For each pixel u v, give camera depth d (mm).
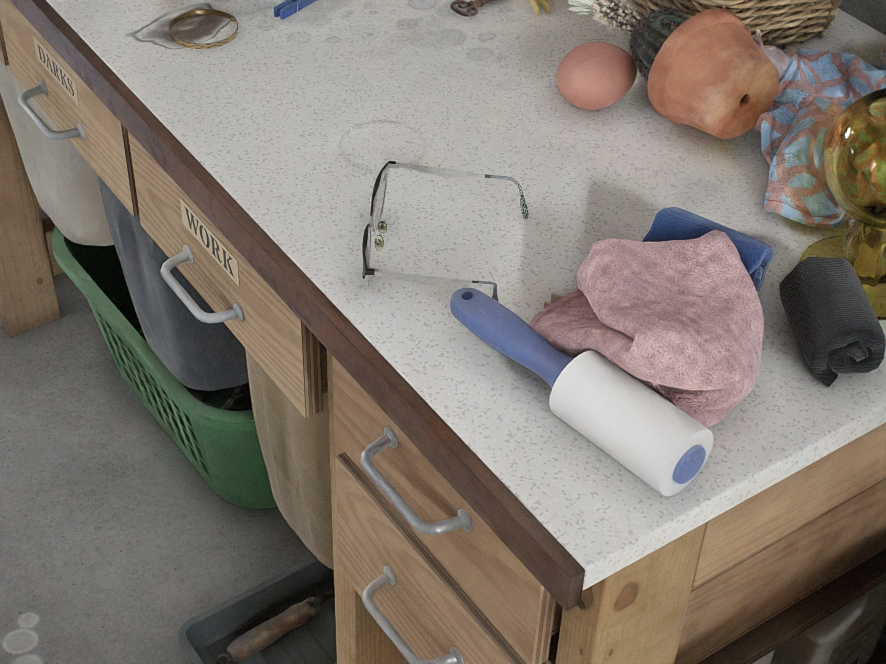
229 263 1276
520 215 1169
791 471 988
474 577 1077
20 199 2205
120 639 1913
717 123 1208
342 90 1302
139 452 2166
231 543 2040
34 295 2326
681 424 922
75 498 2095
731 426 995
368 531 1230
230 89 1298
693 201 1189
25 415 2218
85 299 2425
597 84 1250
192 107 1275
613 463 966
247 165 1211
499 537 958
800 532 1216
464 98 1297
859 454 1062
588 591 971
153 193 1387
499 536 957
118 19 1386
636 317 958
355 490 1221
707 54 1193
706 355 953
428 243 1139
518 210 1174
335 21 1394
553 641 1076
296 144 1236
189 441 2081
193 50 1347
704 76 1191
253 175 1201
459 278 1107
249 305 1274
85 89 1449
